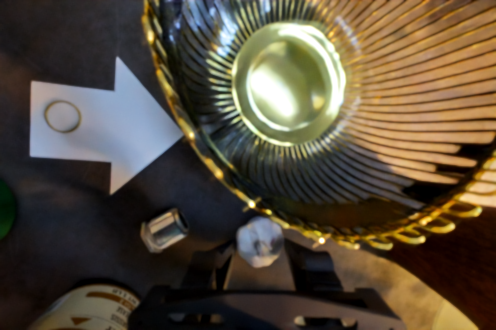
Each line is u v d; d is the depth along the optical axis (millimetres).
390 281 285
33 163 193
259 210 107
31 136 190
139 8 198
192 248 229
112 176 206
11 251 196
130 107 204
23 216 195
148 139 209
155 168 214
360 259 272
